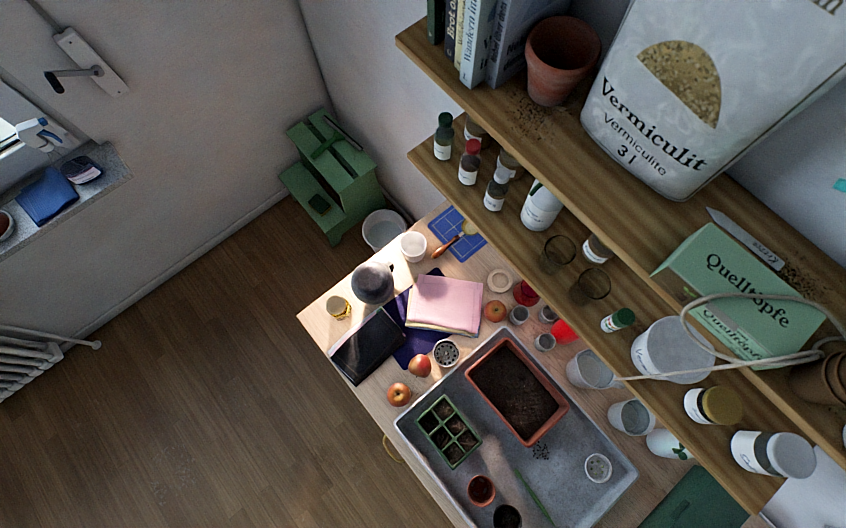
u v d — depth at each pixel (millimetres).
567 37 615
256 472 1920
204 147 1760
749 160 578
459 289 1386
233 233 2295
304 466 1925
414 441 1255
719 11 402
